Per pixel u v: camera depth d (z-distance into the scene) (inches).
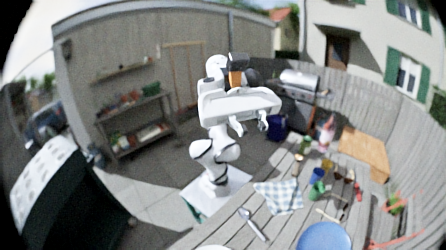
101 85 57.50
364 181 23.51
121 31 52.61
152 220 43.62
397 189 31.45
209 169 27.85
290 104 84.05
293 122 87.72
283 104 87.74
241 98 12.51
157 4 58.88
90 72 48.43
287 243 16.57
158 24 68.30
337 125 95.22
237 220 21.22
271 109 12.78
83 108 51.71
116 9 41.24
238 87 12.65
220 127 29.95
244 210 22.57
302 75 74.31
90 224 25.18
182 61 95.09
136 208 47.04
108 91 62.66
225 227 20.09
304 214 20.70
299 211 21.44
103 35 44.76
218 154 25.19
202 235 18.67
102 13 35.67
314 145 38.05
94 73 50.88
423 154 17.71
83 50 38.60
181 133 100.39
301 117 82.04
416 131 26.52
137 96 69.16
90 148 58.68
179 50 89.27
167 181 62.44
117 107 63.65
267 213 22.02
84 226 23.07
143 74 77.28
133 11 50.84
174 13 71.67
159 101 94.08
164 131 87.03
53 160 13.33
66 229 14.29
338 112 90.91
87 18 29.46
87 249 16.09
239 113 12.13
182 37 85.95
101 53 49.35
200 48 101.19
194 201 31.12
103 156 65.90
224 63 14.84
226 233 19.12
